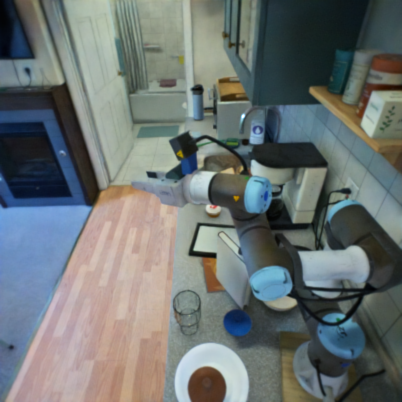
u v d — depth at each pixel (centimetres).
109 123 298.0
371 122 54.9
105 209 273.4
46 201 276.2
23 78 217.8
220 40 212.9
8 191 268.0
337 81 75.6
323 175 95.3
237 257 74.7
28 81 219.3
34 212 273.0
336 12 75.5
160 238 239.3
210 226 113.2
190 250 103.0
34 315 184.7
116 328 176.0
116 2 346.3
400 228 65.3
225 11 166.9
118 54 346.8
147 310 185.5
